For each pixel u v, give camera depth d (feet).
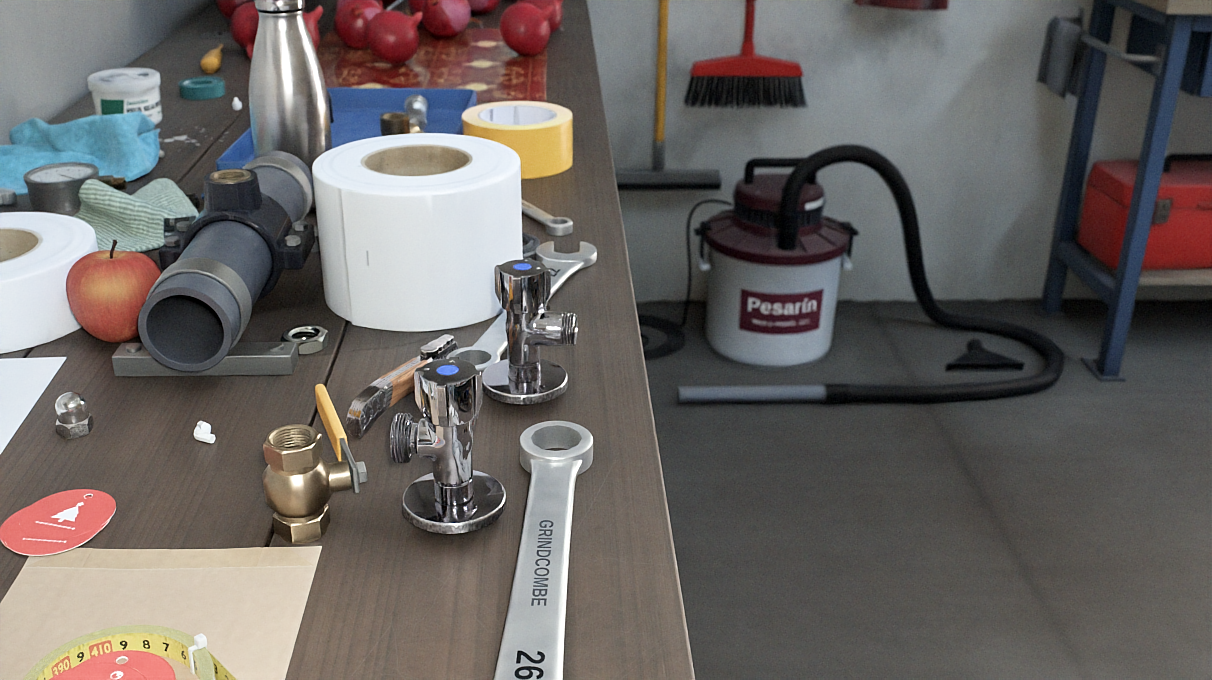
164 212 3.380
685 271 9.936
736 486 7.493
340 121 4.536
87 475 2.284
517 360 2.513
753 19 8.878
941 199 9.761
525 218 3.616
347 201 2.772
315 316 2.957
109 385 2.616
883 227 9.845
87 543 2.084
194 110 4.700
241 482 2.271
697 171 9.370
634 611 1.941
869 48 9.205
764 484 7.518
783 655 6.065
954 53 9.249
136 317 2.746
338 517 2.171
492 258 2.896
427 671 1.804
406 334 2.871
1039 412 8.409
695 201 9.678
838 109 9.402
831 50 9.199
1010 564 6.784
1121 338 8.754
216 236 2.755
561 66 5.456
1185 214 8.749
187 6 6.543
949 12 9.111
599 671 1.810
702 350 9.235
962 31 9.178
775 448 7.919
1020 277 10.093
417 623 1.906
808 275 8.633
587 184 3.918
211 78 4.968
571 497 2.181
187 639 1.777
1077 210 9.544
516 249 2.987
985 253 9.984
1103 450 7.944
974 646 6.140
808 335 8.878
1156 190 8.266
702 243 8.916
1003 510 7.282
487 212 2.836
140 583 1.983
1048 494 7.450
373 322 2.887
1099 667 5.999
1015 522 7.167
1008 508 7.303
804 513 7.230
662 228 9.765
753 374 8.881
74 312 2.735
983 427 8.206
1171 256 8.893
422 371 2.031
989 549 6.914
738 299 8.790
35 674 1.690
